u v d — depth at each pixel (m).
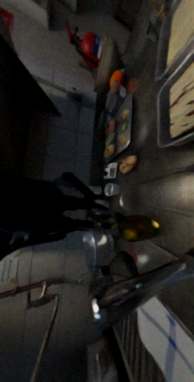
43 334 0.507
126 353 0.354
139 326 0.184
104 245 0.328
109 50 0.389
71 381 0.557
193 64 0.138
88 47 0.526
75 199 0.109
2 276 0.446
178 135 0.152
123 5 0.677
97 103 0.636
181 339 0.145
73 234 0.579
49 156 0.535
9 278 0.456
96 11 0.680
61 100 0.567
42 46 0.540
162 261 0.191
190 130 0.139
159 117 0.183
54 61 0.563
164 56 0.200
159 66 0.199
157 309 0.180
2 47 0.290
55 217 0.095
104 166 0.597
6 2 0.480
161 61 0.199
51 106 0.509
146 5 0.327
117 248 0.358
